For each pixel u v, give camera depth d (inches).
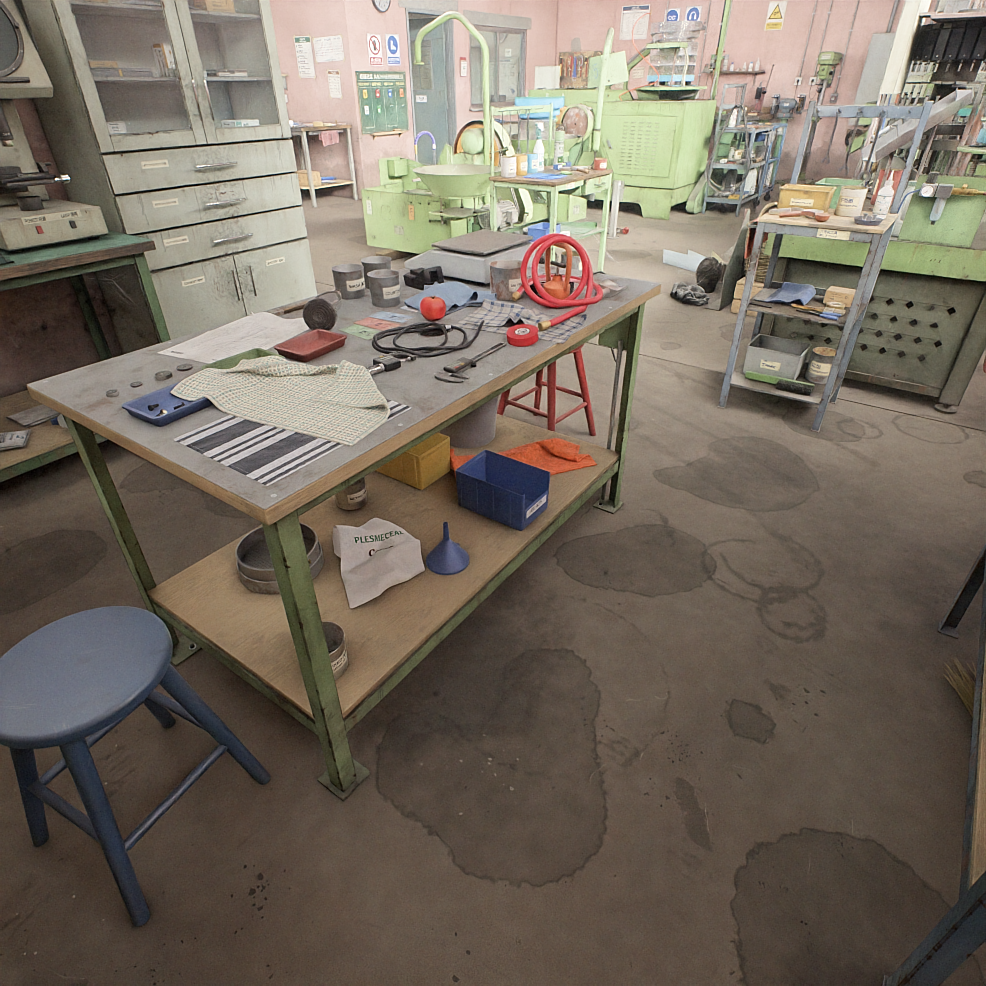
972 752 42.28
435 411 43.57
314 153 325.00
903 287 106.20
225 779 53.35
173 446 39.66
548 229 146.44
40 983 41.32
